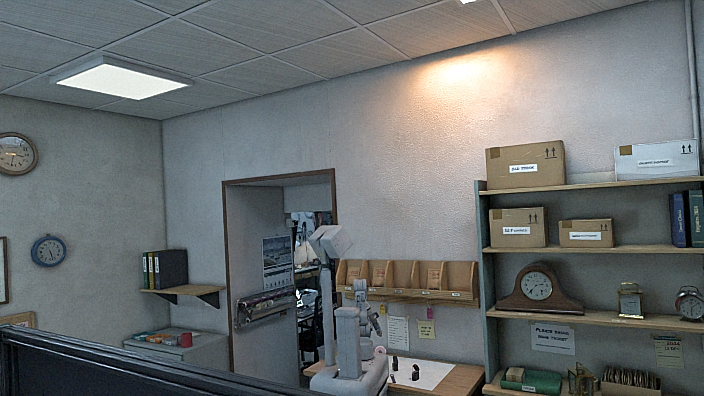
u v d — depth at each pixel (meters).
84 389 0.582
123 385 0.532
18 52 2.285
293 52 2.499
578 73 2.243
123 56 2.413
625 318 2.006
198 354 3.324
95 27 2.043
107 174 3.570
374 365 2.185
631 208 2.115
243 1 1.873
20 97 3.073
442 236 2.632
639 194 2.098
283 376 4.073
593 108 2.210
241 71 2.781
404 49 2.546
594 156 2.210
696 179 1.801
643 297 2.094
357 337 2.067
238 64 2.639
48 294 3.153
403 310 2.772
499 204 2.439
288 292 4.058
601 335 2.188
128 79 2.701
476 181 2.268
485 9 2.076
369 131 2.885
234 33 2.194
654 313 2.063
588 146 2.223
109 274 3.538
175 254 3.736
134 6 1.866
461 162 2.566
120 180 3.661
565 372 2.275
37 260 3.069
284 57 2.571
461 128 2.564
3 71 2.550
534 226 2.149
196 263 3.795
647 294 2.086
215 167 3.656
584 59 2.228
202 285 3.730
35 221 3.109
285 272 4.178
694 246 1.829
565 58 2.273
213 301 3.597
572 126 2.260
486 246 2.341
